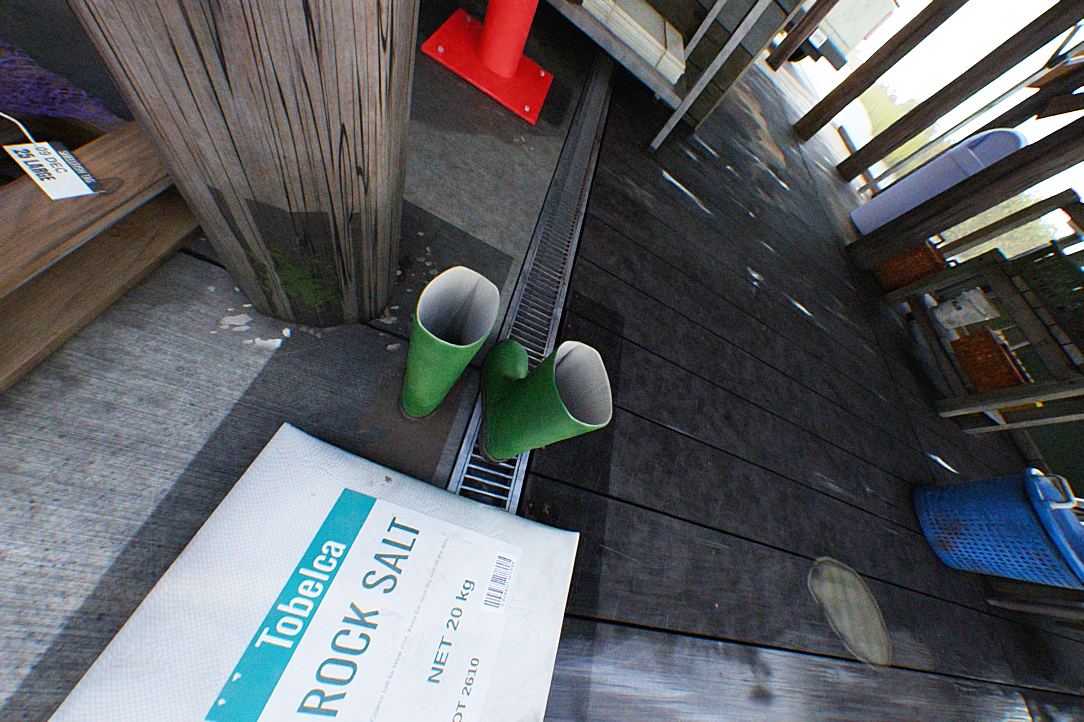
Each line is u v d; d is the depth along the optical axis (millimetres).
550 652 524
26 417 418
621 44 1364
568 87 1510
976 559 1302
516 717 454
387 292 655
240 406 520
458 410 681
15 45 569
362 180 385
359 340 644
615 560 714
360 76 297
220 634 357
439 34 1164
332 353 612
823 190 3274
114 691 325
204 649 349
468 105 1104
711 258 1509
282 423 537
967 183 2176
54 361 447
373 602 412
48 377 439
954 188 2231
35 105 425
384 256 533
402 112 403
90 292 478
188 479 463
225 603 369
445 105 1048
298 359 583
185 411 489
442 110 1031
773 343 1466
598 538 715
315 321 599
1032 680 1367
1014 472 2493
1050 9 2853
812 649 876
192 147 314
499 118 1158
